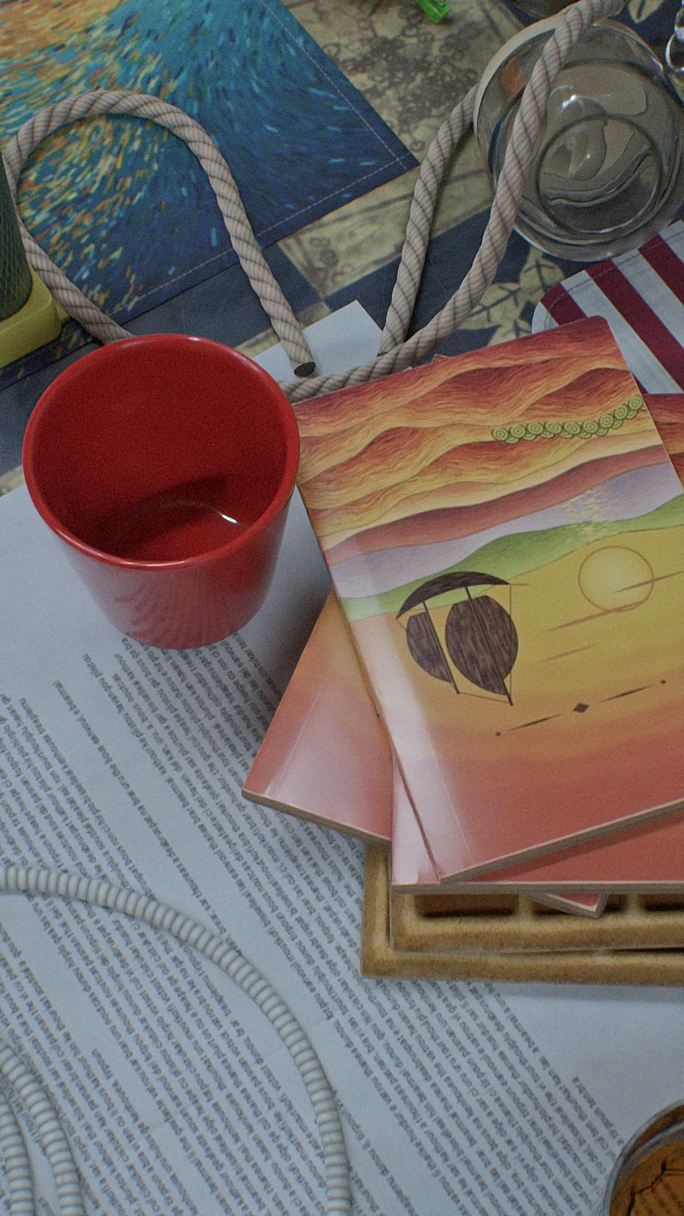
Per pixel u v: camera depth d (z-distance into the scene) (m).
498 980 0.752
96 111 0.934
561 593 0.761
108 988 0.762
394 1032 0.754
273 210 0.916
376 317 0.891
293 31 0.961
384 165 0.926
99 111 0.934
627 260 0.898
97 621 0.828
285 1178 0.731
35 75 0.951
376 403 0.801
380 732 0.762
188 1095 0.744
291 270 0.902
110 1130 0.739
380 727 0.762
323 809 0.749
